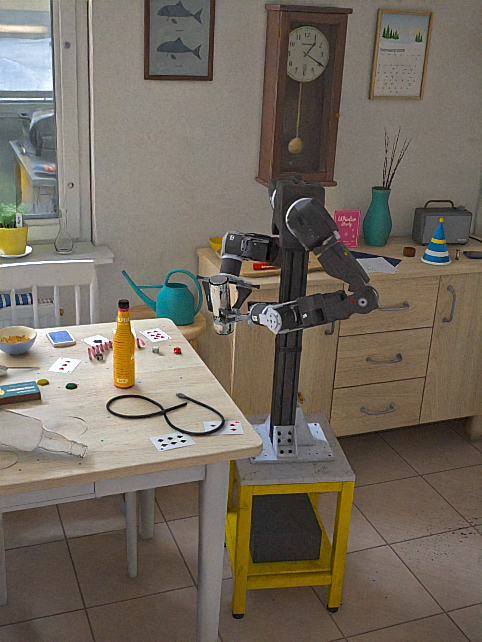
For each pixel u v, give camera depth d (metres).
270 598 2.428
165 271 2.997
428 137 3.190
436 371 3.085
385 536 2.741
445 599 2.462
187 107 2.803
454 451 3.287
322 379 2.907
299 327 1.995
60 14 2.592
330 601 2.364
